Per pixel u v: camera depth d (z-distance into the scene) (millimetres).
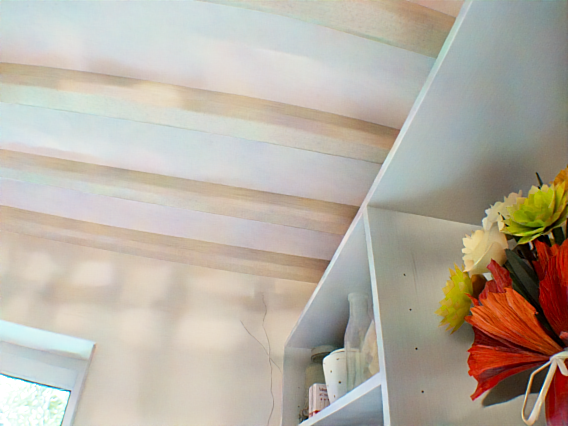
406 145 565
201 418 1101
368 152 986
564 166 574
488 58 442
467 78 468
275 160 1125
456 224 695
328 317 1050
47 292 1249
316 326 1103
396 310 541
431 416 440
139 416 1060
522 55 432
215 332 1308
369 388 519
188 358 1223
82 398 1051
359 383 770
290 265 1475
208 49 854
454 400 460
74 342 1209
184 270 1447
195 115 916
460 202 658
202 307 1361
